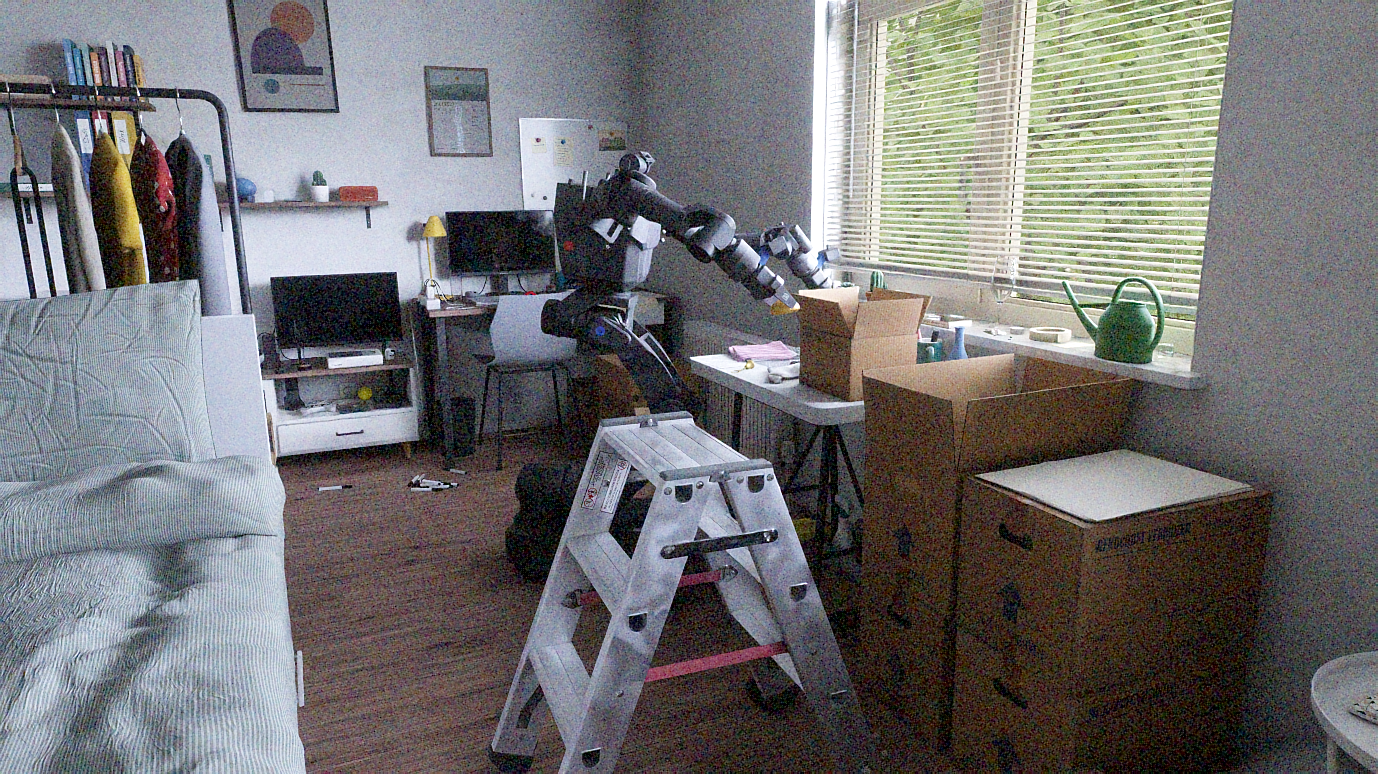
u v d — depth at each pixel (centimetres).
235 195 243.9
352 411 413.2
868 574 220.5
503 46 443.4
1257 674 190.6
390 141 430.7
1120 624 163.9
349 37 415.0
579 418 427.3
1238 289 185.9
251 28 397.2
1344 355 168.6
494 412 477.5
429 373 451.8
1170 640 170.0
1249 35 178.9
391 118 428.9
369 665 241.3
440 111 435.7
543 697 193.6
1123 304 208.1
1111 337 209.7
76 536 151.4
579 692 173.5
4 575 144.7
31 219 379.4
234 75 399.4
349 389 442.6
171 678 111.8
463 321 461.5
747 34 363.7
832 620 256.6
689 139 424.7
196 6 388.8
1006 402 185.3
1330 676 136.0
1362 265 164.3
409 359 425.5
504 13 440.6
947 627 195.1
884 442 207.4
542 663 184.5
